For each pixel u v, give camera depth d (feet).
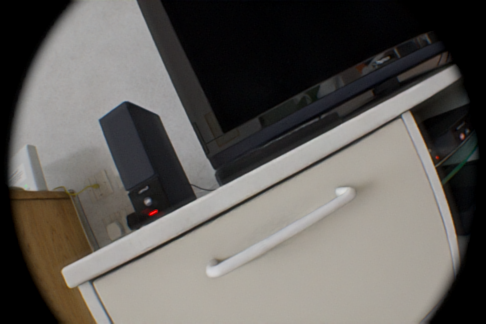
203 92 1.595
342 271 0.775
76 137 2.228
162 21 1.633
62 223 1.756
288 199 0.781
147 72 2.375
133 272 0.705
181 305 0.710
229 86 1.589
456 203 1.190
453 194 1.308
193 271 0.726
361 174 0.818
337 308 0.760
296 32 1.550
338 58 1.522
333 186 0.802
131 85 2.344
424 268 0.810
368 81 1.497
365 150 0.830
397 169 0.837
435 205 0.843
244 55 1.582
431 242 0.825
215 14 1.605
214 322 0.714
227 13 1.597
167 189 1.229
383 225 0.808
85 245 1.939
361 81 1.503
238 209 0.761
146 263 0.713
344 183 0.808
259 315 0.731
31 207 1.448
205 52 1.608
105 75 2.325
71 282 0.648
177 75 1.615
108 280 0.693
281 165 0.757
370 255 0.791
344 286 0.770
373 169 0.826
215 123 1.586
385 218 0.812
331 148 0.781
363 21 1.505
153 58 2.398
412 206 0.829
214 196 0.725
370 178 0.821
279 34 1.561
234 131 1.573
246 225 0.758
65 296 1.394
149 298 0.701
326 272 0.769
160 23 1.634
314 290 0.758
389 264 0.796
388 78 1.515
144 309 0.696
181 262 0.725
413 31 1.466
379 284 0.784
